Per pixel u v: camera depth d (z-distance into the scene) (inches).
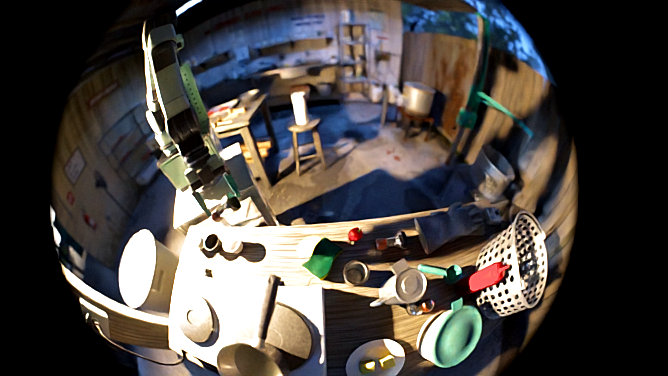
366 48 97.63
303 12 74.17
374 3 62.90
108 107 34.34
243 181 25.73
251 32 83.48
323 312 11.38
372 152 76.89
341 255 17.42
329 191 63.49
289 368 7.51
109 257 36.96
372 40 91.19
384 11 67.50
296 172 72.50
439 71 65.52
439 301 11.59
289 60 107.29
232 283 13.33
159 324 11.07
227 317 10.87
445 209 19.09
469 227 14.45
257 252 18.49
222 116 51.45
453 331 6.51
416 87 61.08
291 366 7.65
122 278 15.68
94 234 27.98
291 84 124.29
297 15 76.19
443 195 55.40
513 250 6.36
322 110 115.99
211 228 21.22
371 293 14.12
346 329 11.92
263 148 72.70
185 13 40.41
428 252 14.38
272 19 76.99
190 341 8.20
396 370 7.26
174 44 6.38
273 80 120.25
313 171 71.79
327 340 11.32
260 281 16.05
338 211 57.14
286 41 88.04
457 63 47.37
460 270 11.85
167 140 17.02
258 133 102.36
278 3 65.58
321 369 7.57
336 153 78.65
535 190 19.09
